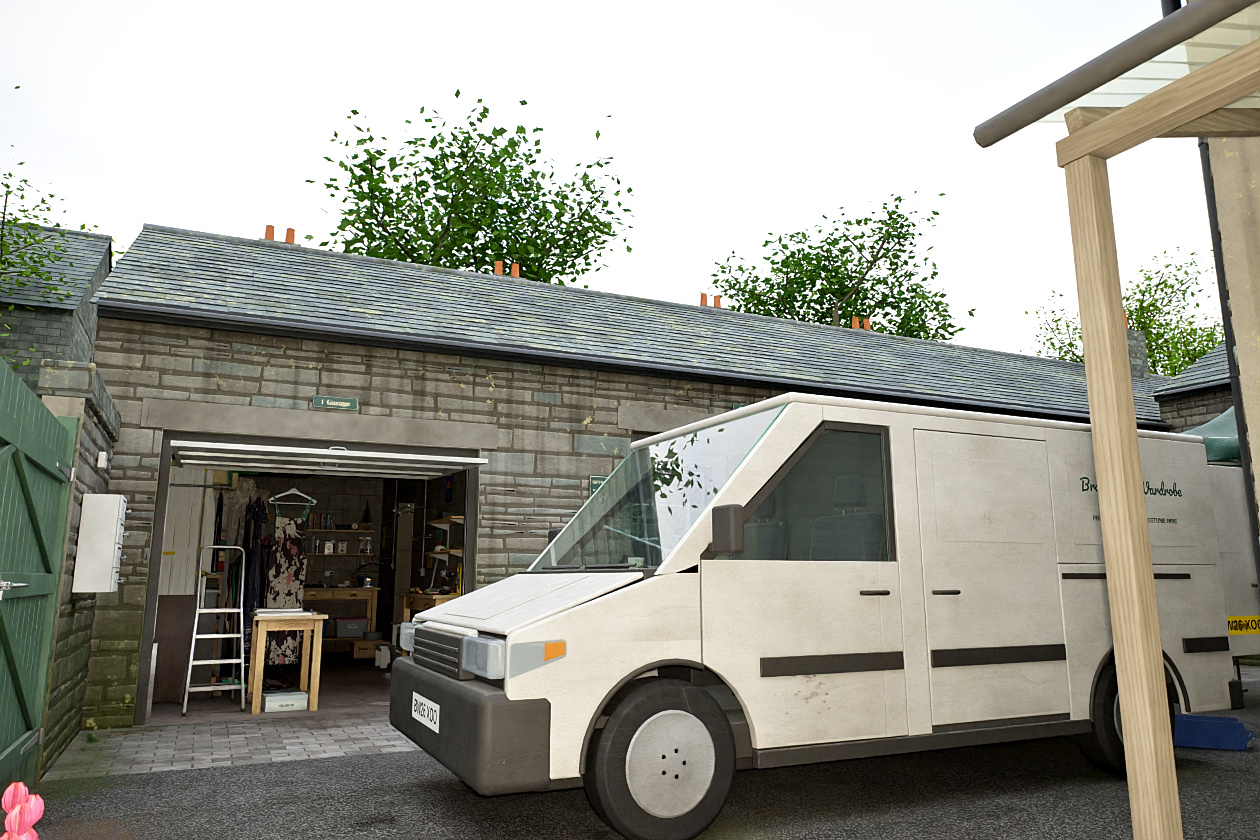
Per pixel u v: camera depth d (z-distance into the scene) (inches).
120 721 242.03
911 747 154.47
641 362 329.20
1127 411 80.92
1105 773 184.72
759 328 479.49
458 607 171.67
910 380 418.75
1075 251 85.48
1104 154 85.30
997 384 463.35
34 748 172.86
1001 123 85.16
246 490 362.15
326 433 278.50
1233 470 222.09
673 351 364.45
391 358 292.13
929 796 165.36
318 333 280.23
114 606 246.35
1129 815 152.00
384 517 509.61
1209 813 153.24
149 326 262.27
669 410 333.89
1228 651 196.58
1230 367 123.49
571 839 138.28
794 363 396.43
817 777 181.23
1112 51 74.81
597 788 130.40
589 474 314.61
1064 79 78.95
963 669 162.77
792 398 156.91
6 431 125.31
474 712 125.97
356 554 501.38
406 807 157.72
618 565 155.93
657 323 423.42
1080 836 139.65
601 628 133.61
